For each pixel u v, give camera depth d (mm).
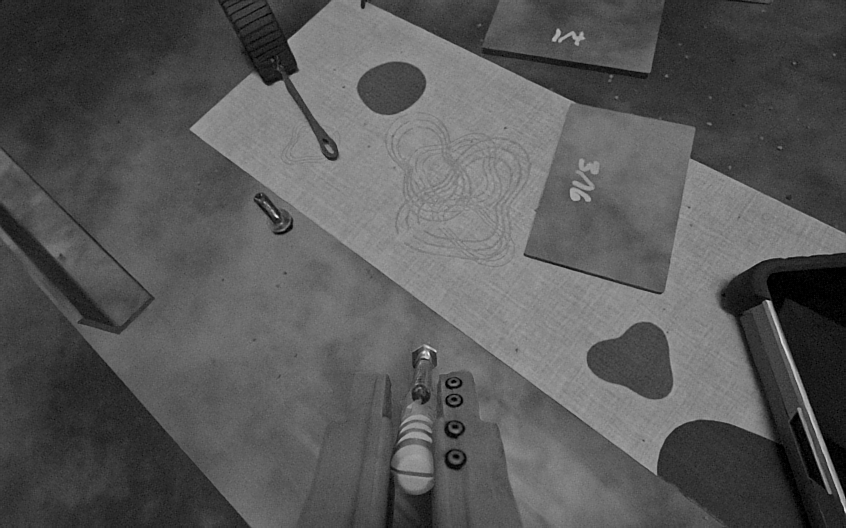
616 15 377
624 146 327
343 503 83
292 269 326
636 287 289
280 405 289
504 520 79
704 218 304
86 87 427
